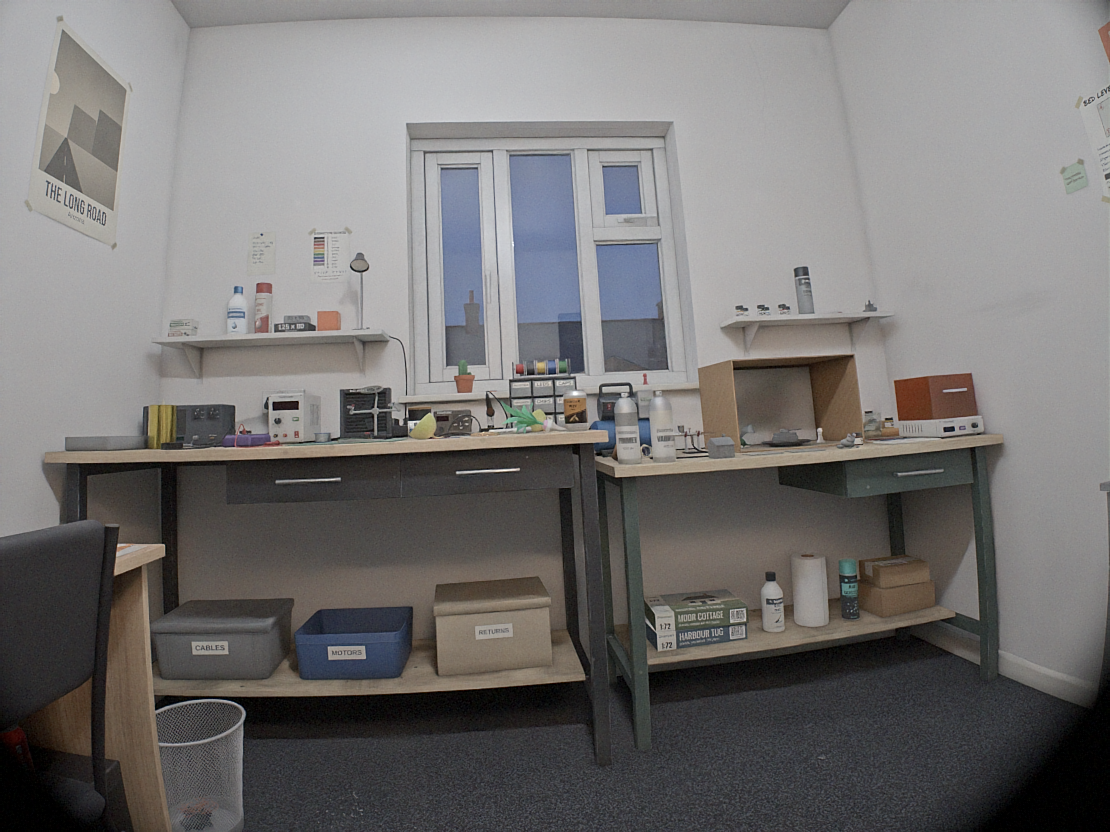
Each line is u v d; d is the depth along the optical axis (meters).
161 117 2.098
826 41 2.531
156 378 2.044
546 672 1.642
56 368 1.504
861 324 2.238
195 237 2.164
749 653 2.065
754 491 2.177
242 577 1.984
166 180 2.145
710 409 2.041
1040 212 1.540
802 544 2.158
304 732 1.658
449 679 1.618
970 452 1.747
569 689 1.931
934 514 2.021
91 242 1.680
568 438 1.524
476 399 2.127
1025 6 1.489
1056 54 1.412
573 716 1.736
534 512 2.102
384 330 2.164
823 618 1.831
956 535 1.907
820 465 1.817
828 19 2.470
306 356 2.127
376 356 2.147
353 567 2.022
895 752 1.337
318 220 2.212
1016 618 1.618
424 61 2.353
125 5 1.812
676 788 1.318
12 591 0.525
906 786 1.182
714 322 2.271
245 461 1.497
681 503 2.148
